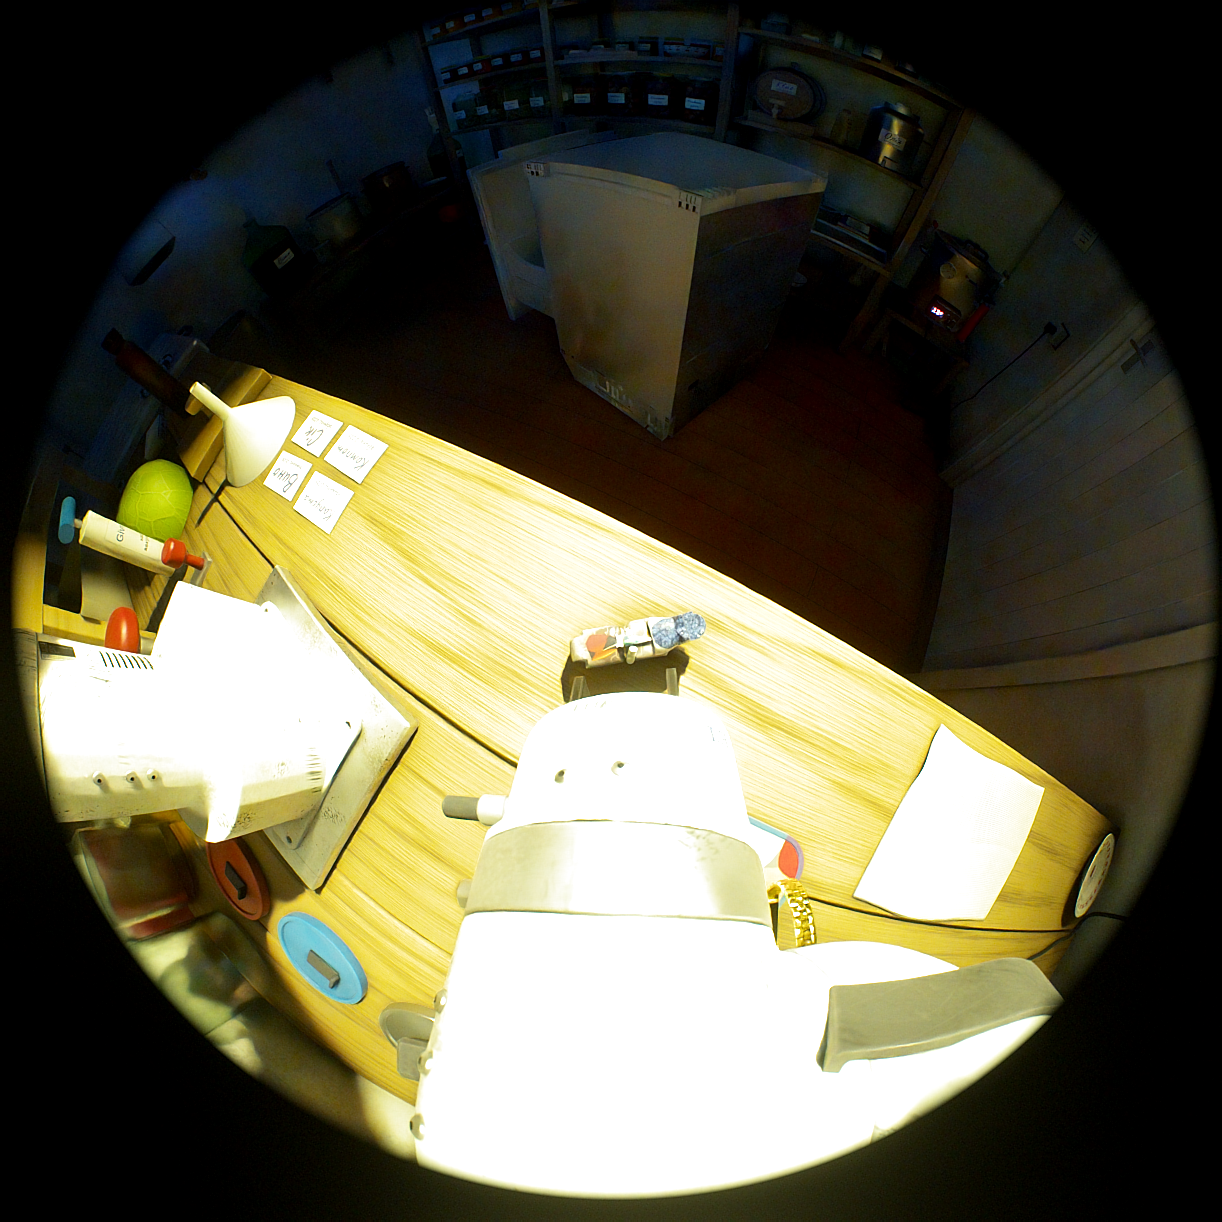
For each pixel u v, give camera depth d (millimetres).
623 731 105
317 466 242
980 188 426
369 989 144
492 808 106
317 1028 118
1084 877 110
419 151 1087
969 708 647
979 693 633
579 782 91
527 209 820
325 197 902
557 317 1018
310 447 246
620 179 465
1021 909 131
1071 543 492
